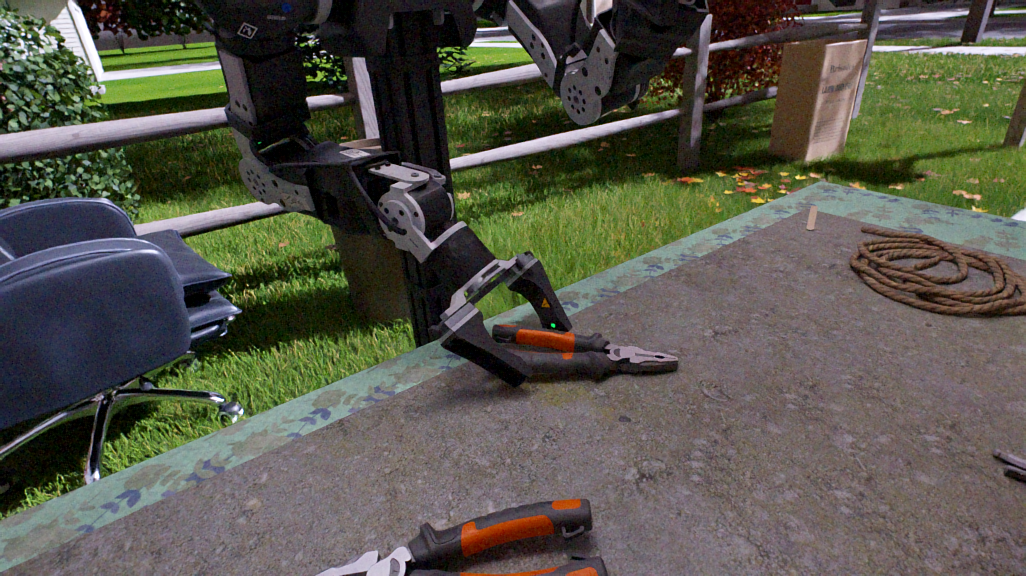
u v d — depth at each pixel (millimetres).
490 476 417
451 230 514
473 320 488
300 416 497
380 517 389
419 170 575
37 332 1184
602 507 385
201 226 2100
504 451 440
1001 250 705
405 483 416
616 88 535
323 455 449
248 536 382
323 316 2195
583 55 592
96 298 1242
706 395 485
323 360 1969
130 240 1317
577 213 2862
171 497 419
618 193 3070
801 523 363
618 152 4395
